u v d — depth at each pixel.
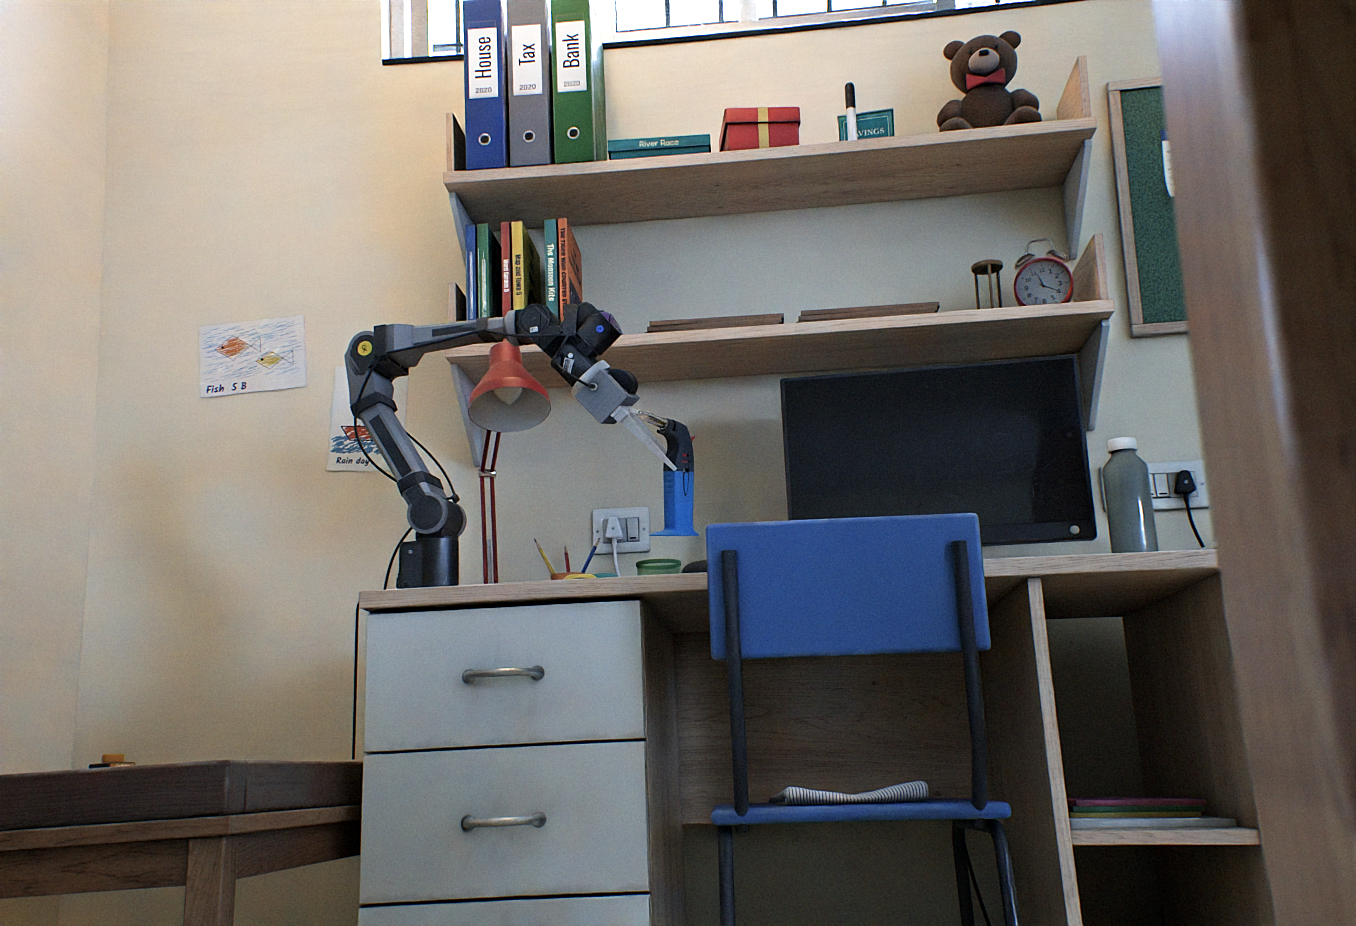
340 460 2.621
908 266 2.597
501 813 1.843
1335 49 0.303
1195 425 2.480
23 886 1.538
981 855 2.356
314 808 1.769
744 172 2.472
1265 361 0.294
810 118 2.682
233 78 2.821
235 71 2.824
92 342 2.693
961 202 2.614
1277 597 0.296
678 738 2.363
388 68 2.794
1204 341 0.333
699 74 2.726
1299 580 0.283
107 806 1.537
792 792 1.774
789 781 2.330
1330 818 0.278
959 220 2.607
